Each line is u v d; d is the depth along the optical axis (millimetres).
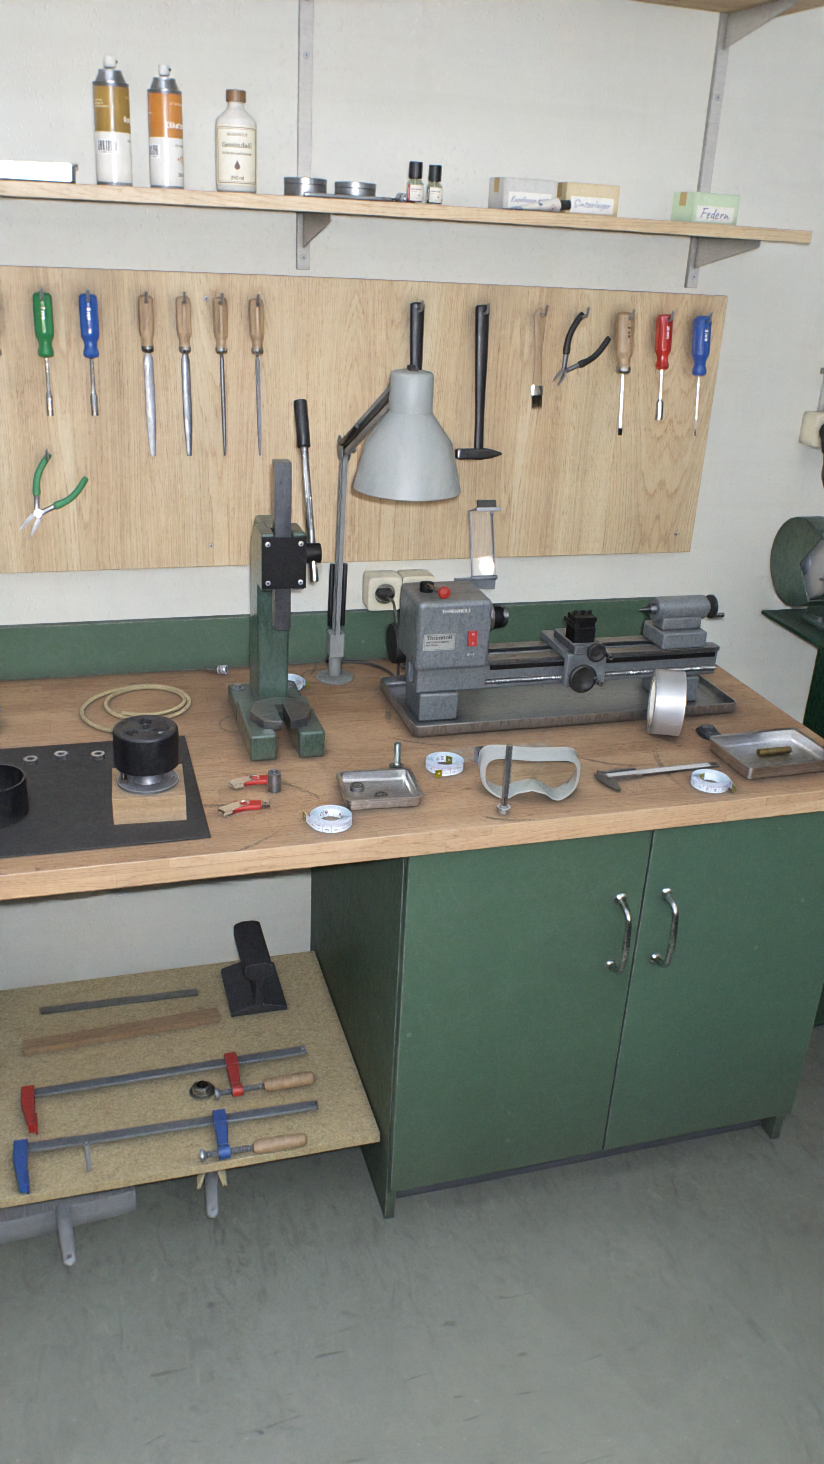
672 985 1916
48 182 1535
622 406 2111
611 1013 1901
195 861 1522
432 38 1824
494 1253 1919
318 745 1807
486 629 1901
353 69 1809
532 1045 1877
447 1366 1720
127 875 1501
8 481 1892
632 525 2271
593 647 1932
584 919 1798
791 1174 2117
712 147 2017
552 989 1839
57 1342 1718
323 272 1924
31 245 1778
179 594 2080
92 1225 1924
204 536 2028
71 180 1558
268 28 1750
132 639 2070
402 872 1684
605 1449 1612
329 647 2088
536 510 2197
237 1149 1868
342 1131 1942
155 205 1807
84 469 1920
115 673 2087
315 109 1817
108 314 1832
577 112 1937
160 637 2084
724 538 2372
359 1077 2068
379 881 1825
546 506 2199
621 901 1791
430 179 1794
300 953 2406
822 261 2182
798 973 1996
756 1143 2186
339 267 1928
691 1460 1603
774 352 2231
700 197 1924
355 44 1795
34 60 1678
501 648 2008
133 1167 1842
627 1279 1883
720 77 1970
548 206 1789
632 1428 1643
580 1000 1867
